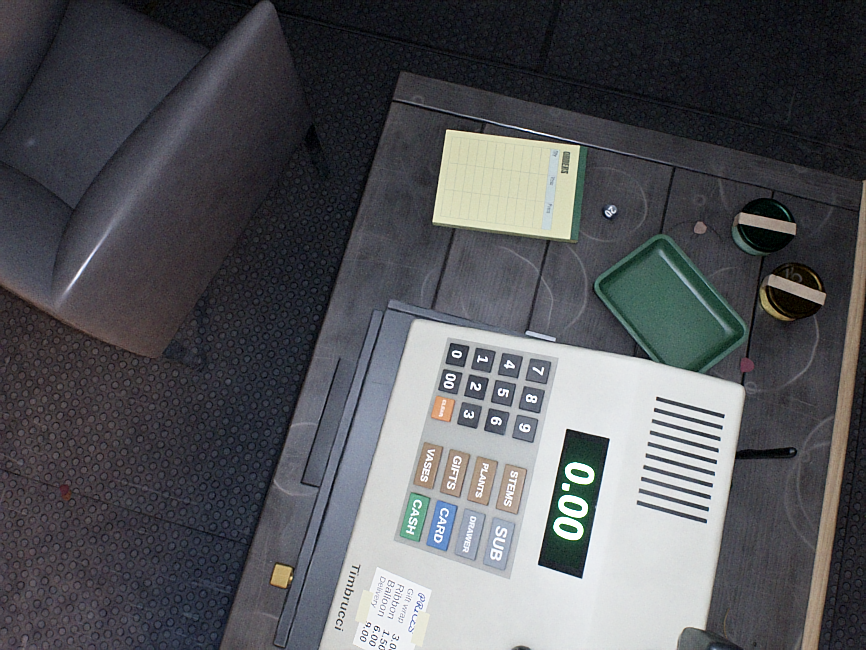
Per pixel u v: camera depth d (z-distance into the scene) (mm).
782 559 815
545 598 610
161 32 1521
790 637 794
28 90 1479
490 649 613
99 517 1712
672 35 2033
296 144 1603
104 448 1753
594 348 878
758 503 831
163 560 1687
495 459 665
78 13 1530
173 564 1685
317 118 1977
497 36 2034
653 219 921
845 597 1659
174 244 1310
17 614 1655
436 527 660
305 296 1849
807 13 2052
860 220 921
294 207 1911
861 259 906
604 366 657
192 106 1182
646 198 928
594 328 885
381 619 654
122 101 1431
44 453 1750
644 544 607
